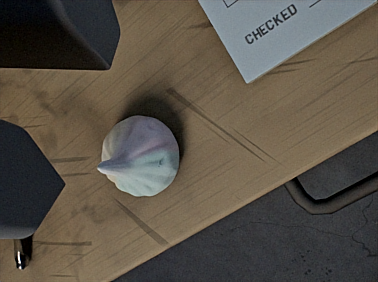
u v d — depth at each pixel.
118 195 0.208
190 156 0.189
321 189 1.015
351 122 0.160
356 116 0.159
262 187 0.178
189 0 0.178
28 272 0.242
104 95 0.203
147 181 0.177
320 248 1.038
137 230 0.207
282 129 0.171
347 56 0.157
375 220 0.977
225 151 0.182
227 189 0.185
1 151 0.084
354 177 0.981
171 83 0.188
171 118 0.190
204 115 0.184
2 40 0.119
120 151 0.172
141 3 0.187
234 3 0.165
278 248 1.082
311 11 0.154
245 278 1.131
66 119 0.214
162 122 0.192
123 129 0.180
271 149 0.174
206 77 0.181
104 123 0.205
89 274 0.224
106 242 0.216
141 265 1.260
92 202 0.216
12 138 0.086
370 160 0.962
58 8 0.094
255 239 1.103
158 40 0.187
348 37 0.156
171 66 0.186
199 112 0.184
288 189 0.249
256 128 0.175
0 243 0.247
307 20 0.155
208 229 1.153
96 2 0.106
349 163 0.981
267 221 1.082
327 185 1.008
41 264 0.237
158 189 0.183
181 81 0.186
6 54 0.131
